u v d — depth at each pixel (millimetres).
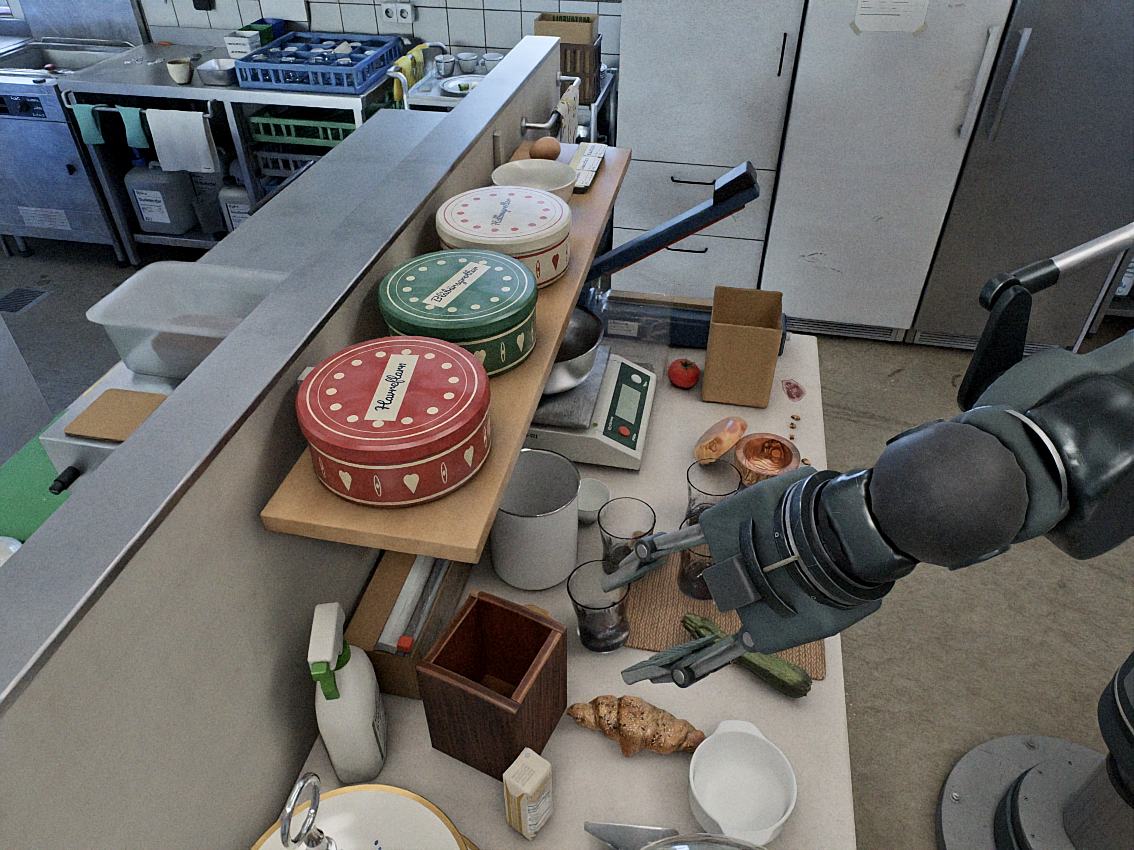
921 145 2685
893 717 1932
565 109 1594
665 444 1353
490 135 1325
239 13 3533
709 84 2757
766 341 1343
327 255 928
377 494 714
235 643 735
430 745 928
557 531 1036
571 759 915
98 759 570
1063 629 2134
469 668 931
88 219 3544
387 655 925
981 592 2233
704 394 1435
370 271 926
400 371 765
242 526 722
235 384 728
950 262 2915
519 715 801
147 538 591
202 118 3115
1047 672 2030
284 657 834
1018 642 2102
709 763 892
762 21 2603
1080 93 2494
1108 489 431
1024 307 493
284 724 852
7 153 3411
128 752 602
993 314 492
